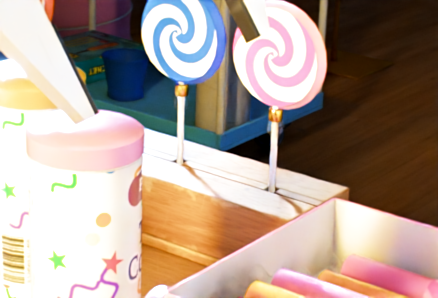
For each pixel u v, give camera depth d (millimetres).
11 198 582
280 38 732
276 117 752
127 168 505
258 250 701
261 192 767
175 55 785
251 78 753
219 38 762
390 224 742
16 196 581
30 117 566
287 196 762
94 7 3969
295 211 740
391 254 747
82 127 514
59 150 493
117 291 522
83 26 4328
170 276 763
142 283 753
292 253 734
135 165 510
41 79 388
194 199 768
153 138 852
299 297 648
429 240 728
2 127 571
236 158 821
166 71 793
